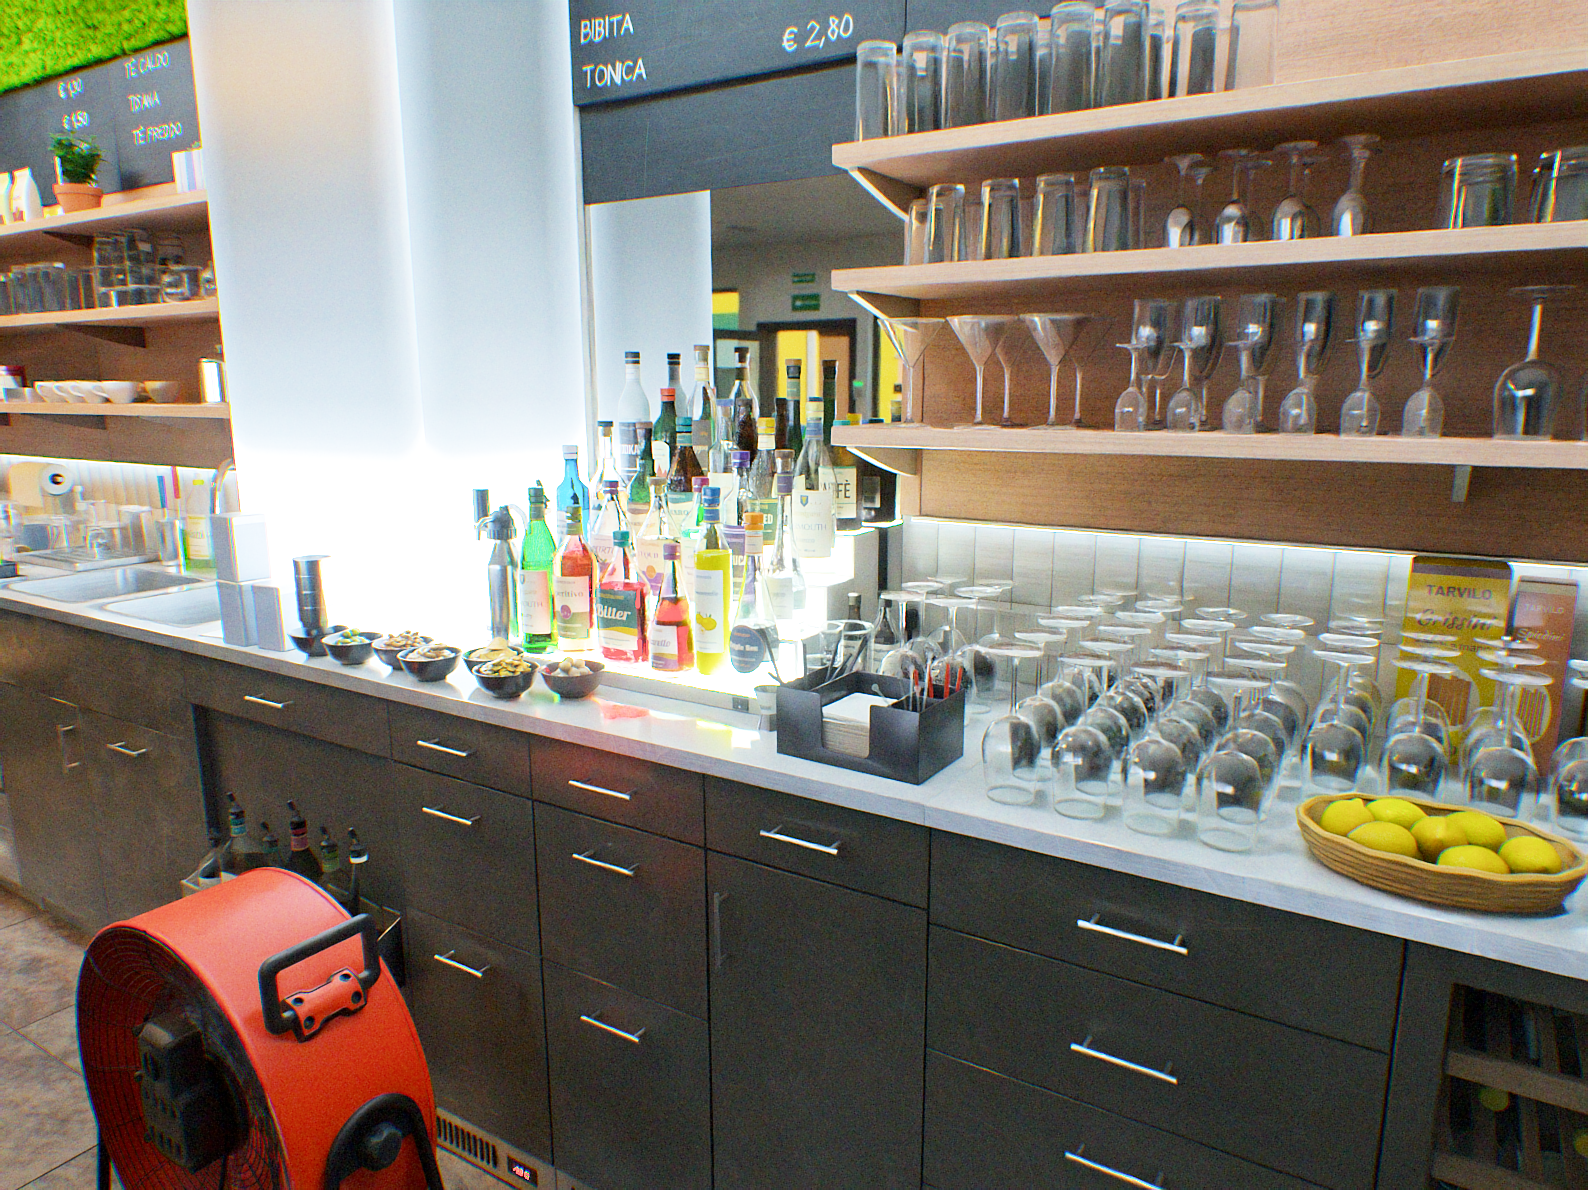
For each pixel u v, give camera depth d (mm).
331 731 2119
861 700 1605
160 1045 1574
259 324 2233
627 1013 1800
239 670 2261
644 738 1656
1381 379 1556
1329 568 1649
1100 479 1801
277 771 2306
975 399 1894
